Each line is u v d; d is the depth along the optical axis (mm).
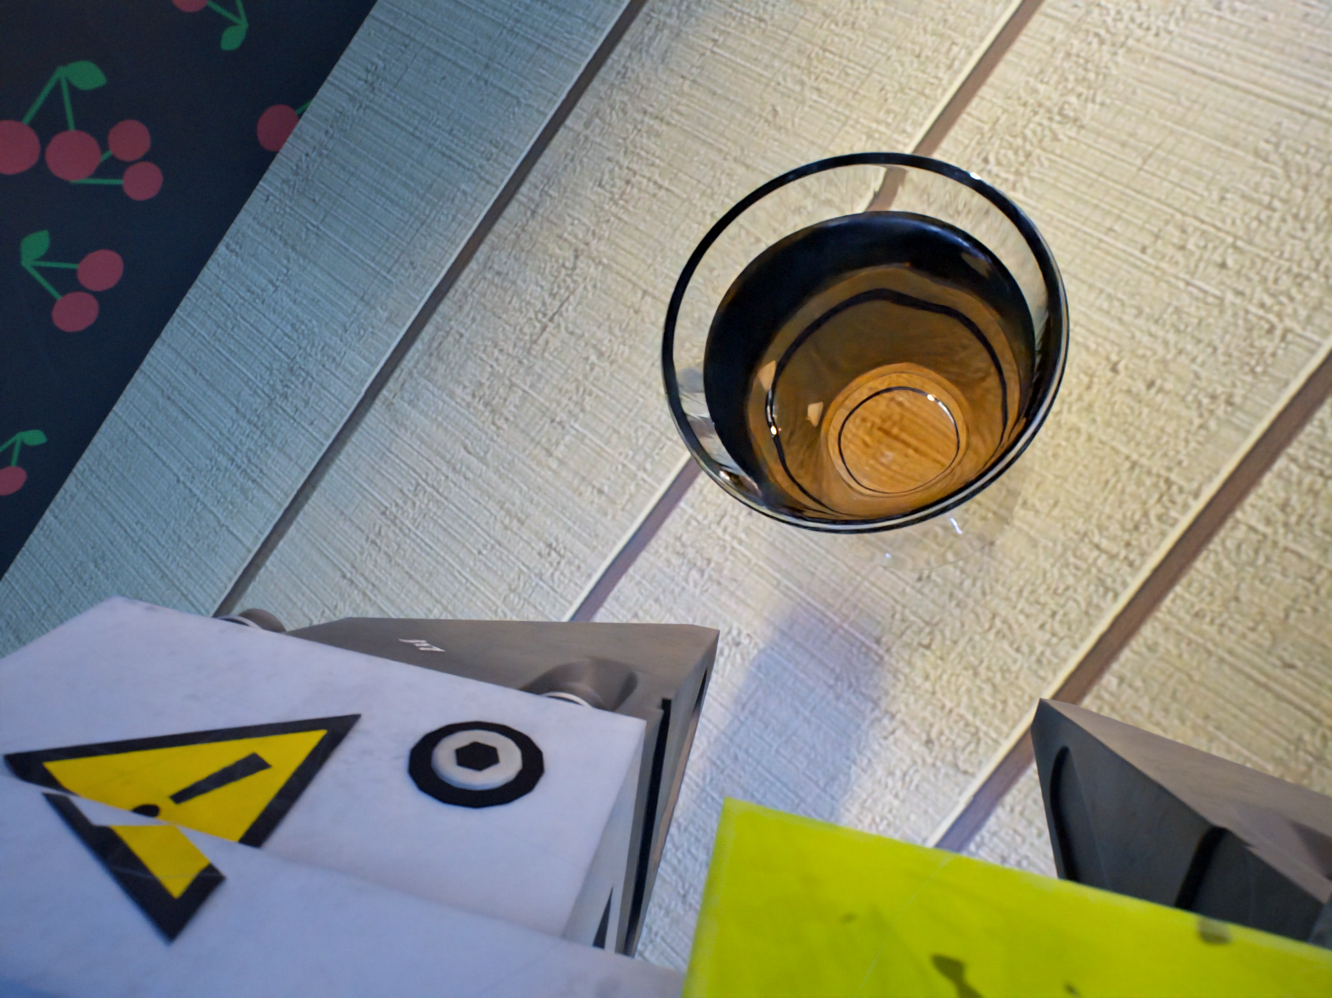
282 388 424
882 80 340
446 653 80
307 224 434
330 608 395
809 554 323
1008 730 291
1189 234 294
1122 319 298
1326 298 278
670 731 83
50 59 352
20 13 336
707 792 323
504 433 376
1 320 396
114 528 450
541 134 393
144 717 59
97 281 418
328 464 407
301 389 420
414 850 50
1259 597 272
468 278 395
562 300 376
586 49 391
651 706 74
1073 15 318
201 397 442
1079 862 97
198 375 445
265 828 50
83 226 398
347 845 50
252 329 436
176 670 64
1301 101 289
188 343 451
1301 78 290
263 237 443
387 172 421
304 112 446
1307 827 75
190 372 447
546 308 378
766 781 317
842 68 347
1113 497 291
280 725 59
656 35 379
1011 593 297
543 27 401
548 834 52
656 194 368
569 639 98
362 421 404
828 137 344
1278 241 285
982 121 324
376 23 438
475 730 60
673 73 373
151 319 450
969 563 303
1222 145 295
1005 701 293
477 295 392
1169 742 103
